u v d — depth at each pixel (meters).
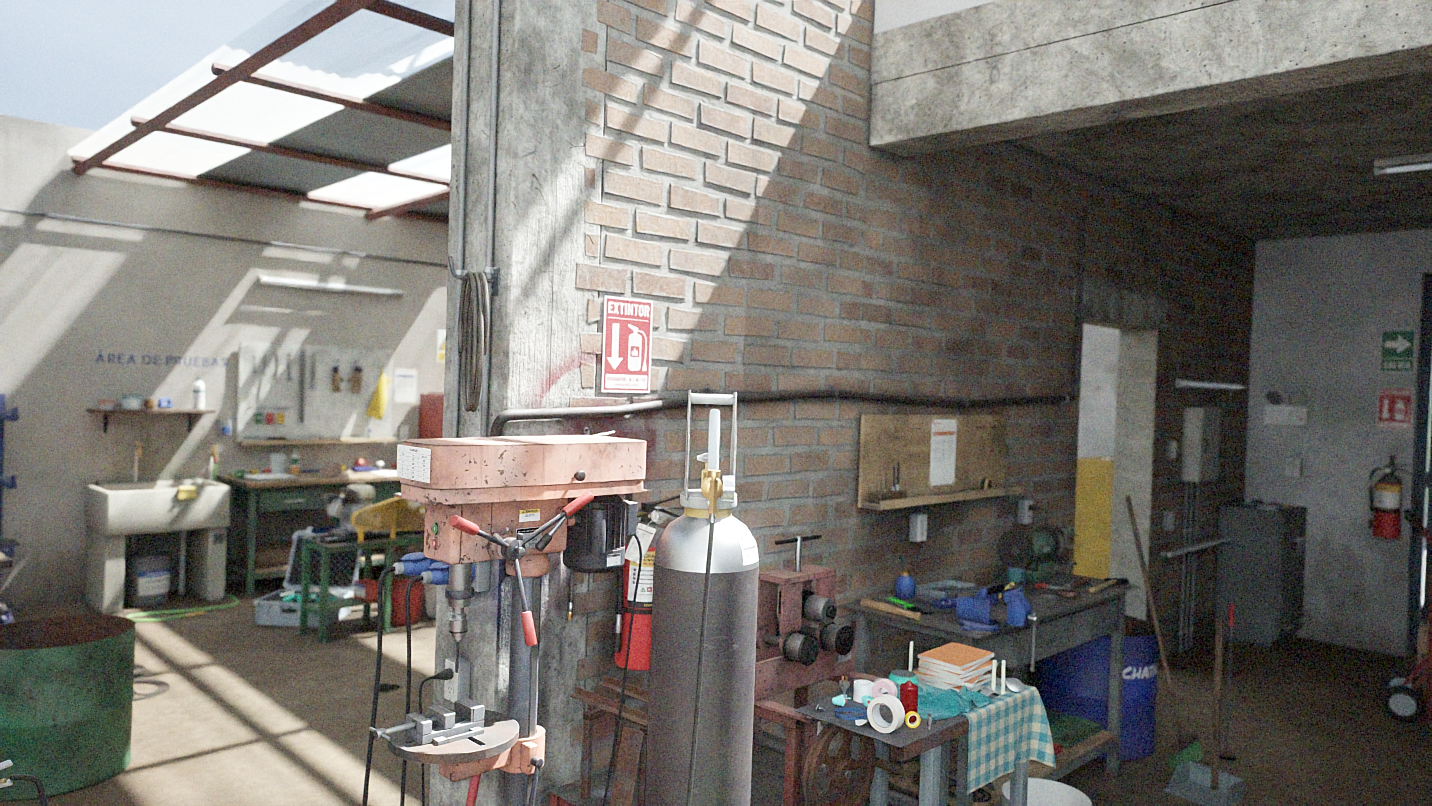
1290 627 6.989
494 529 2.292
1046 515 4.949
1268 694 5.913
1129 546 6.390
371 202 8.582
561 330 2.920
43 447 6.944
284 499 7.527
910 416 4.226
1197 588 6.985
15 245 6.789
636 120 3.096
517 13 2.776
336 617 6.776
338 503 6.348
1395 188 5.622
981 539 4.765
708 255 3.350
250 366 7.879
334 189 8.344
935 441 4.376
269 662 5.812
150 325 7.389
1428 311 6.937
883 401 4.135
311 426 8.246
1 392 6.763
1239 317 7.413
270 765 4.329
